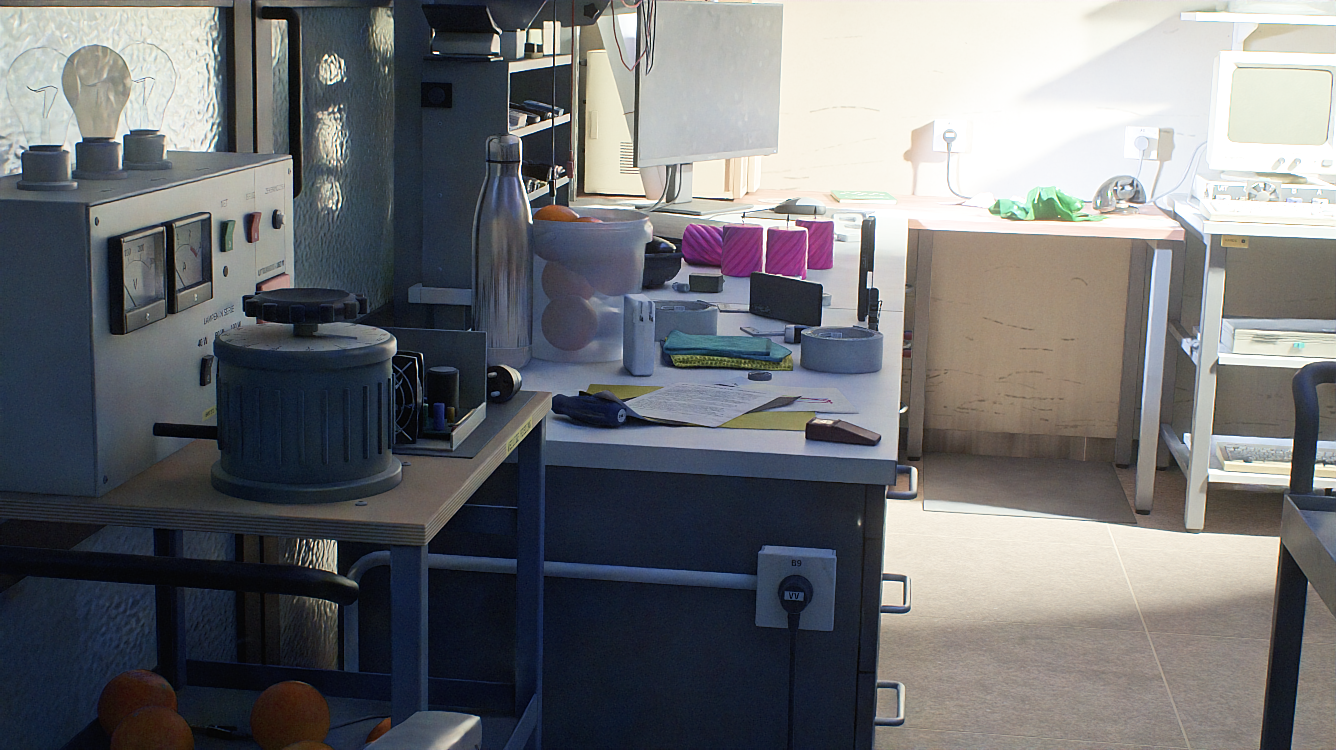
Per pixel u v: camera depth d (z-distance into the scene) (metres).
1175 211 4.858
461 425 1.677
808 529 2.024
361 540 1.433
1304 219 4.222
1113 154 4.930
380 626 2.113
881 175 5.022
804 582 1.984
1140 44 4.868
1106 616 3.771
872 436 2.062
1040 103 4.931
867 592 2.030
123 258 1.467
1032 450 5.098
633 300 2.393
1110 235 4.409
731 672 2.067
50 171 1.499
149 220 1.543
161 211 1.567
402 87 3.078
